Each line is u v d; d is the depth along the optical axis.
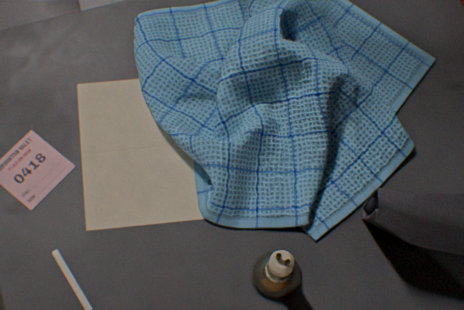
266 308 0.781
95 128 0.853
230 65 0.842
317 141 0.835
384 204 0.752
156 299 0.777
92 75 0.881
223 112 0.839
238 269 0.796
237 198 0.811
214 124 0.854
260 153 0.832
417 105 0.894
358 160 0.849
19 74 0.875
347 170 0.845
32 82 0.872
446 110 0.894
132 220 0.810
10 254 0.785
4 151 0.834
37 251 0.789
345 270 0.804
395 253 0.815
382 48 0.921
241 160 0.816
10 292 0.769
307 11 0.892
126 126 0.856
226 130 0.838
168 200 0.823
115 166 0.835
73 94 0.869
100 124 0.855
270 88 0.852
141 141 0.850
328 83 0.832
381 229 0.824
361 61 0.911
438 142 0.876
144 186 0.828
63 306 0.767
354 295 0.793
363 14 0.940
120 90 0.875
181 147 0.830
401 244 0.820
